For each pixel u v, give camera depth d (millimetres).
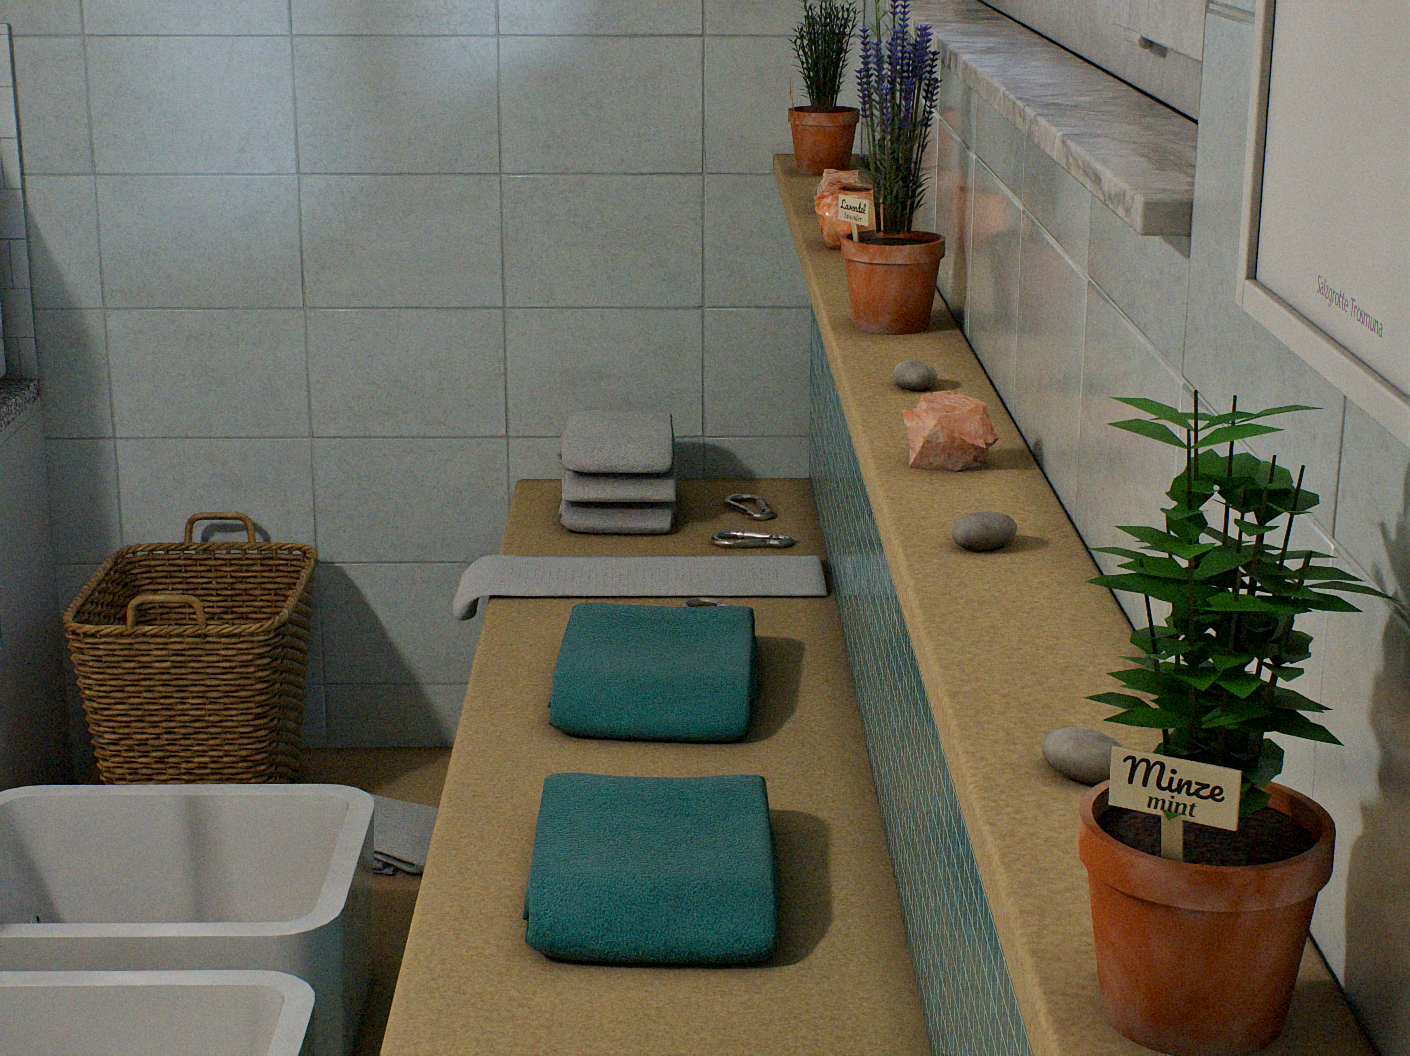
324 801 2903
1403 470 883
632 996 1977
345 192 3430
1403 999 886
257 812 2906
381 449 3547
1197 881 866
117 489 3561
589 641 2671
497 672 2735
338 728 3681
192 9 3348
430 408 3529
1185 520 856
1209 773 853
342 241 3451
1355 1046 911
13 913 2897
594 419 3354
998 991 1484
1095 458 1529
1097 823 926
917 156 2180
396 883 3211
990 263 2033
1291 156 1018
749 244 3461
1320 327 974
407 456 3551
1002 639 1369
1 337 3443
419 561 3601
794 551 3194
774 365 3516
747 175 3431
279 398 3521
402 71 3379
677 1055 1882
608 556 3135
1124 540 1431
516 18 3358
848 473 2748
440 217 3443
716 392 3527
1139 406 875
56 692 3596
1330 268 958
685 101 3397
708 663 2602
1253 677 855
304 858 2922
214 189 3426
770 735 2546
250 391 3518
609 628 2701
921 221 2596
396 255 3458
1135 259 1394
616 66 3380
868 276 2175
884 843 2275
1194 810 860
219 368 3506
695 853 2123
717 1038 1908
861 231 2234
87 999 2425
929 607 1425
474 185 3429
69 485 3557
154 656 3185
